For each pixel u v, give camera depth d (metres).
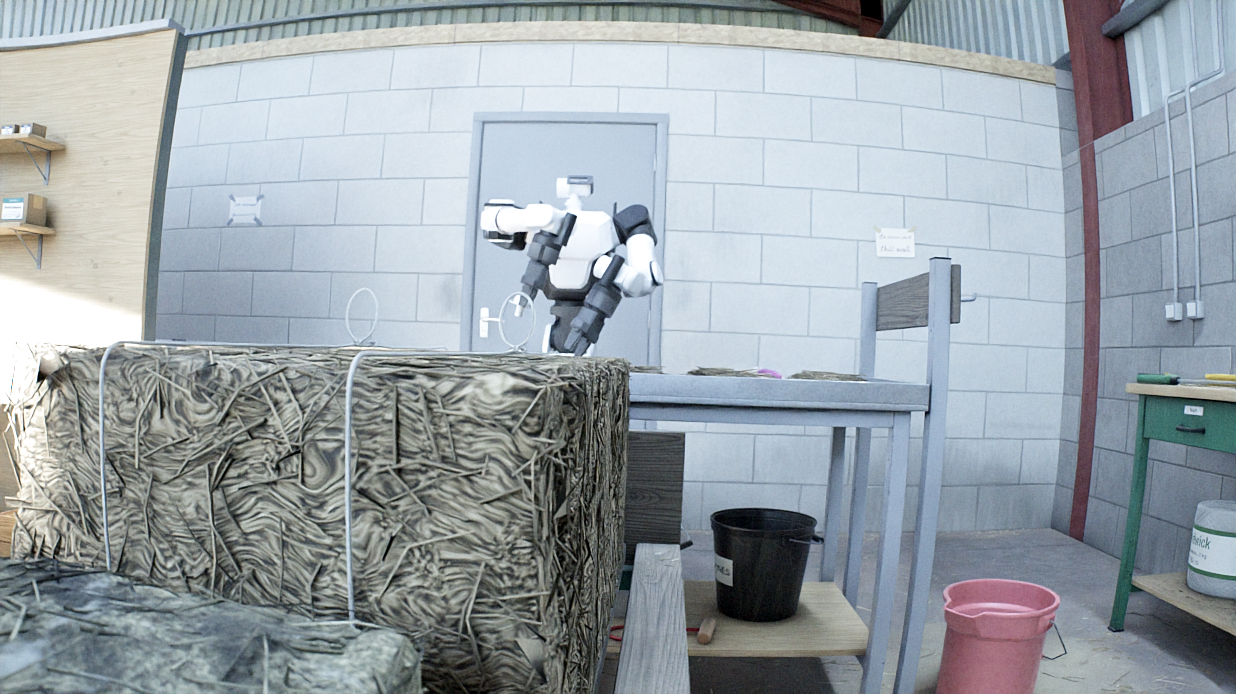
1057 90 3.694
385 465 0.447
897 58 3.719
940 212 3.735
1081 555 3.088
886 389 1.565
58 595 0.340
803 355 3.772
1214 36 2.605
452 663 0.447
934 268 1.582
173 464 0.456
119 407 0.457
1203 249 2.436
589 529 0.666
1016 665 1.574
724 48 3.781
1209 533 1.836
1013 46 4.798
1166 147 2.660
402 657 0.361
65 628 0.310
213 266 3.915
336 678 0.322
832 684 1.910
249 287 3.904
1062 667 1.856
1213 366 2.366
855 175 3.755
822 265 3.766
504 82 3.834
